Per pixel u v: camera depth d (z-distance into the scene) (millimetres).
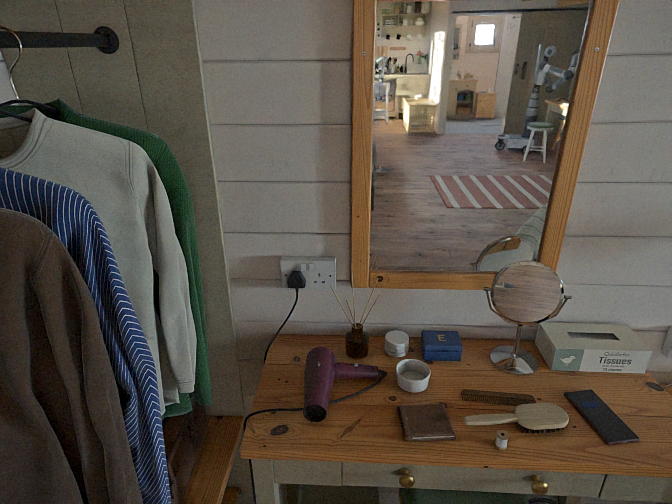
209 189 1147
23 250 504
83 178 746
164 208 796
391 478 1021
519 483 1005
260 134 1103
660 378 1342
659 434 998
